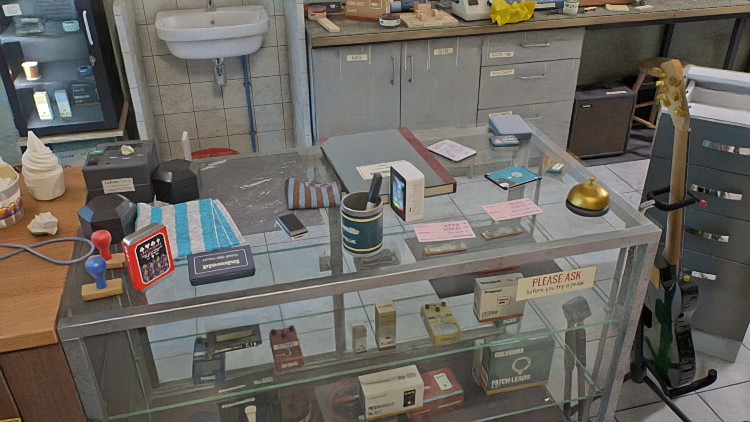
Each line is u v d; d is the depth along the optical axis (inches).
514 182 52.18
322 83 111.04
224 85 129.12
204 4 120.60
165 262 41.00
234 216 48.24
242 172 54.55
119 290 39.77
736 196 73.01
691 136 73.50
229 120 132.99
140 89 111.39
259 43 113.99
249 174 54.22
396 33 108.41
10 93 104.70
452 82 117.35
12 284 41.11
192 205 48.13
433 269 43.23
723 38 155.01
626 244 46.77
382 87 114.29
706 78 85.03
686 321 65.61
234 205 49.68
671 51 153.00
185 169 49.58
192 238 44.49
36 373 39.18
